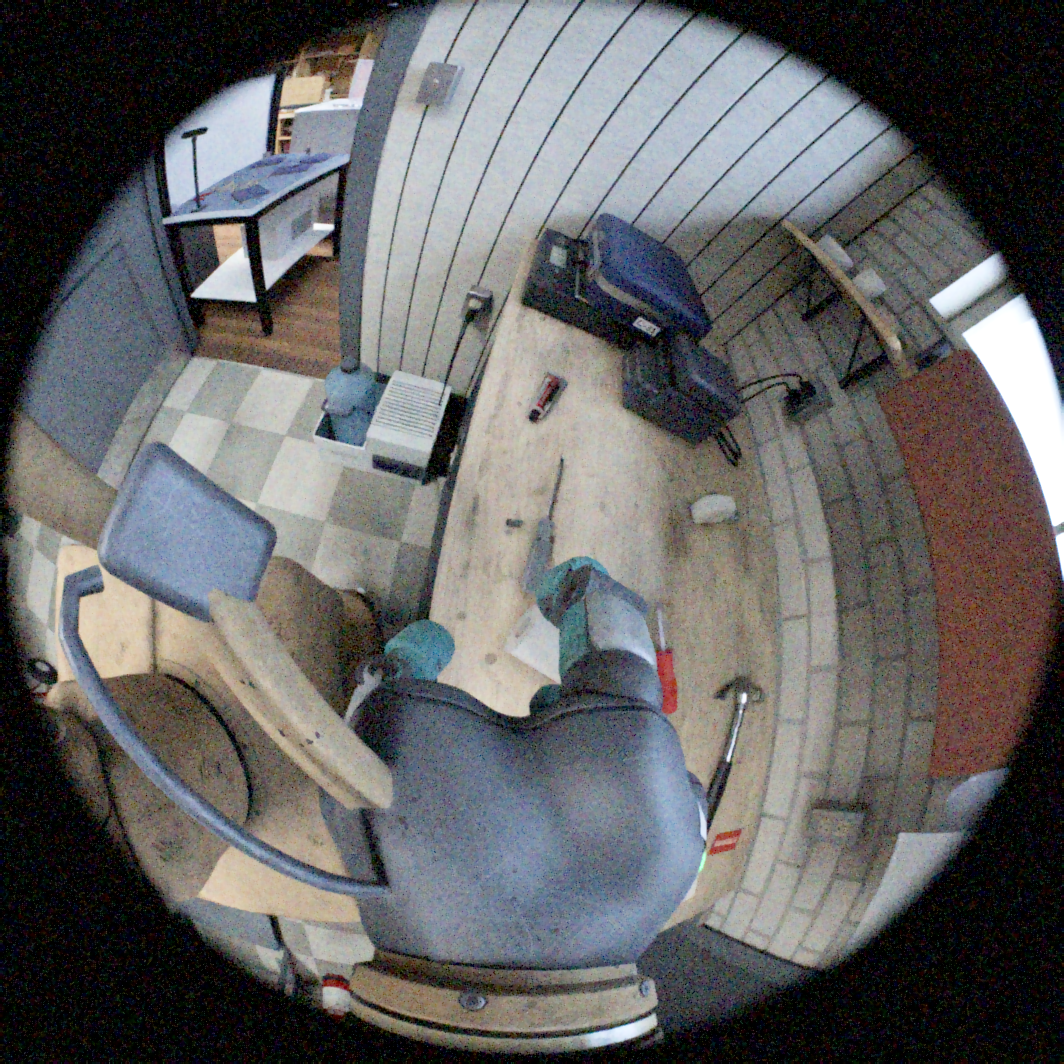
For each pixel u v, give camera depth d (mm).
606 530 476
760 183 398
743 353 840
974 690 92
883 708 315
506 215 633
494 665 359
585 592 97
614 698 61
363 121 314
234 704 164
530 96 312
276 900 98
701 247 631
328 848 151
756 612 574
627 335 598
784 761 457
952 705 111
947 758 88
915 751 215
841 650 444
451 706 57
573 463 489
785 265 586
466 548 388
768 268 618
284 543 1023
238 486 986
